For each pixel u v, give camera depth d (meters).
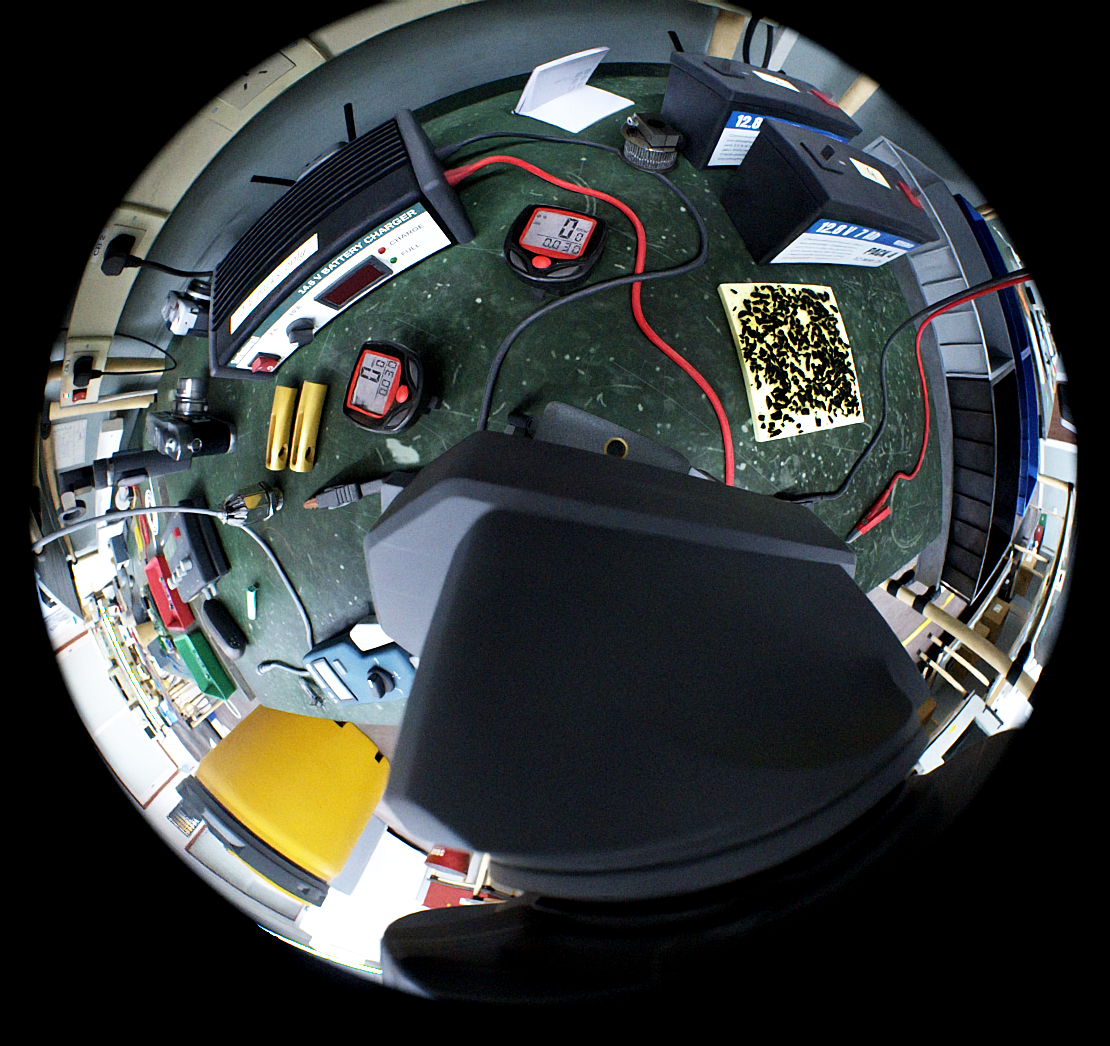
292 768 0.788
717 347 0.169
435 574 0.050
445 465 0.052
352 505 0.207
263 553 0.227
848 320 0.151
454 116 0.140
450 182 0.129
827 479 0.175
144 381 0.213
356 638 0.203
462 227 0.145
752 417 0.173
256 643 0.258
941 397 0.235
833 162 0.053
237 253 0.108
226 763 0.542
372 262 0.138
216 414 0.209
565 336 0.176
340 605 0.225
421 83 0.105
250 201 0.137
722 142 0.103
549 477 0.050
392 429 0.162
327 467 0.204
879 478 0.169
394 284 0.177
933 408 0.148
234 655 0.233
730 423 0.177
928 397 0.148
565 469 0.055
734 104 0.063
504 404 0.186
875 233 0.079
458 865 0.857
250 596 0.226
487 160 0.123
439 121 0.141
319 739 1.046
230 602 0.252
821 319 0.149
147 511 0.112
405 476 0.064
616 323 0.172
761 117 0.068
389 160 0.095
